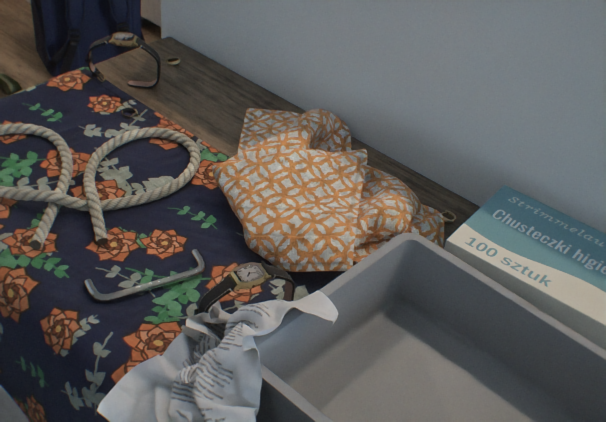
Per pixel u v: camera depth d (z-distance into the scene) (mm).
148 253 764
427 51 837
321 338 671
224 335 635
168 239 782
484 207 757
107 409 628
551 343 646
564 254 716
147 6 2705
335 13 895
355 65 909
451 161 879
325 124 897
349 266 732
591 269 704
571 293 677
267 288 744
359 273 664
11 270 726
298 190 792
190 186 849
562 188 802
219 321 642
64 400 701
